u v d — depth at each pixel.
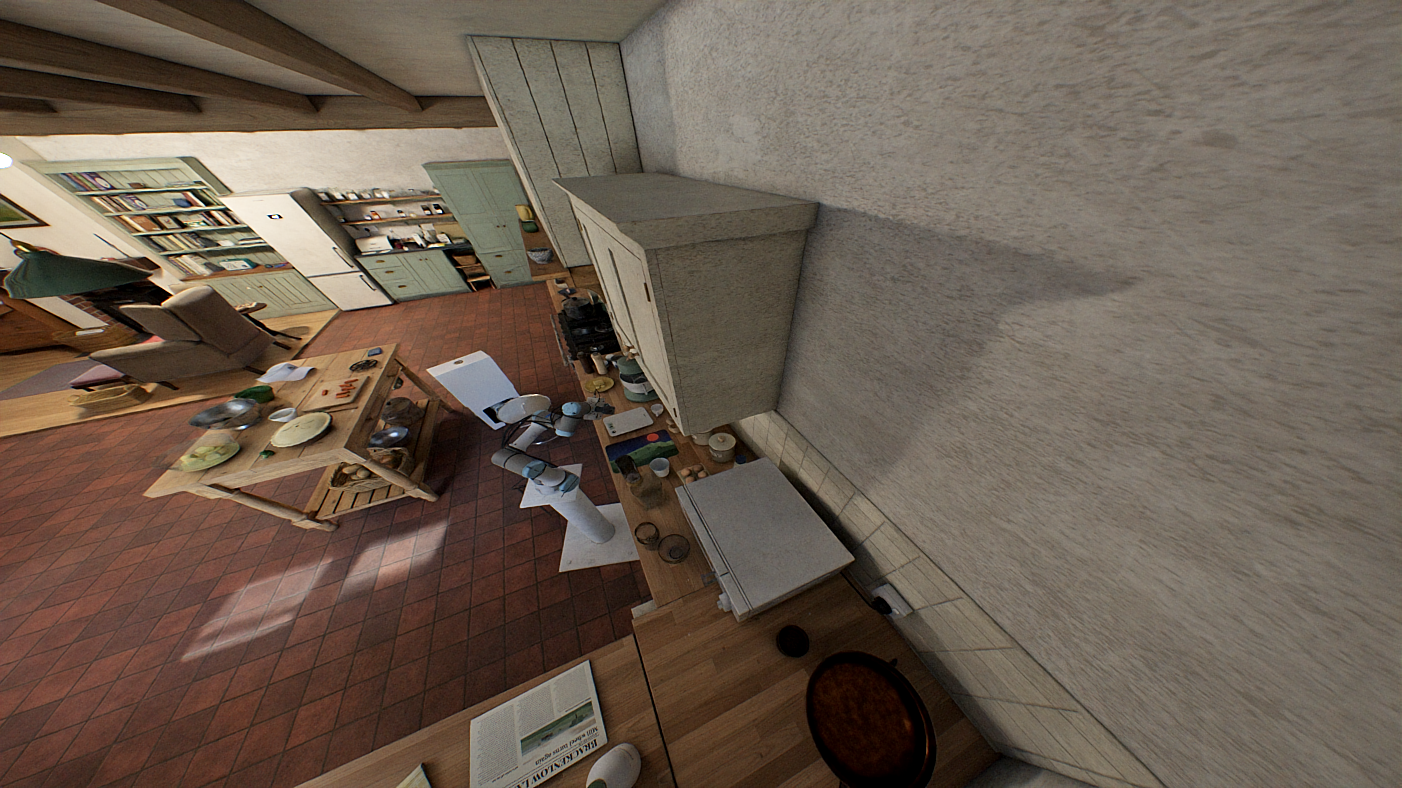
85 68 0.893
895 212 0.501
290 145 4.067
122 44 0.973
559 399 3.181
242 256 4.573
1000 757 0.794
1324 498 0.275
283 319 4.847
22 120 1.707
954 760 0.789
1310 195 0.232
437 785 0.777
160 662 1.613
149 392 3.383
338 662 1.595
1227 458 0.312
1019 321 0.416
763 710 0.865
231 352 3.461
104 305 4.161
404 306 5.127
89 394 3.220
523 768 0.790
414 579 1.892
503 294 5.430
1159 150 0.278
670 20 0.808
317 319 4.817
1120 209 0.309
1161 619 0.408
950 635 0.782
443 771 0.795
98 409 3.174
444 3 0.760
